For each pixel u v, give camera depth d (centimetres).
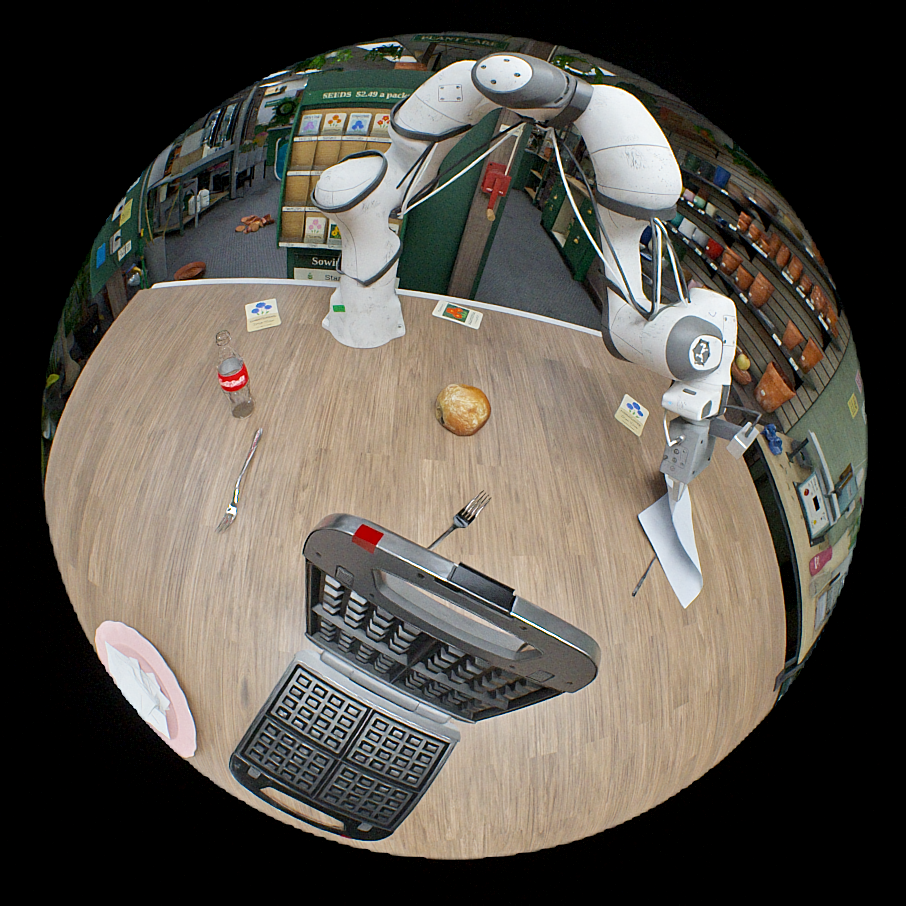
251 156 326.0
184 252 236.4
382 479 56.3
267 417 57.5
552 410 74.5
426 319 82.9
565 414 74.8
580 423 74.4
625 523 62.0
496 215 126.5
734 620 53.5
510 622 18.9
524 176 539.0
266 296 76.5
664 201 28.4
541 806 29.4
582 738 37.7
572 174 449.4
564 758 35.4
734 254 159.9
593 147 27.9
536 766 34.4
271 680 35.0
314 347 69.5
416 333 78.9
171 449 48.8
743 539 67.3
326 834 18.8
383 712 34.1
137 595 33.8
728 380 40.9
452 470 60.3
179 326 64.9
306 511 50.1
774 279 142.4
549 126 31.1
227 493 48.0
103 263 84.0
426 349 76.4
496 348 82.3
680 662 47.0
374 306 66.1
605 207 33.5
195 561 40.7
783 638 51.4
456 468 60.7
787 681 54.0
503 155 97.7
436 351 76.7
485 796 30.5
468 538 53.9
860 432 73.9
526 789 31.7
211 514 45.4
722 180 149.6
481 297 265.9
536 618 18.7
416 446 61.4
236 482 49.4
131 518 39.9
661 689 43.6
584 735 38.0
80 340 131.2
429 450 61.5
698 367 36.8
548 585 52.0
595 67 118.1
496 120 91.1
